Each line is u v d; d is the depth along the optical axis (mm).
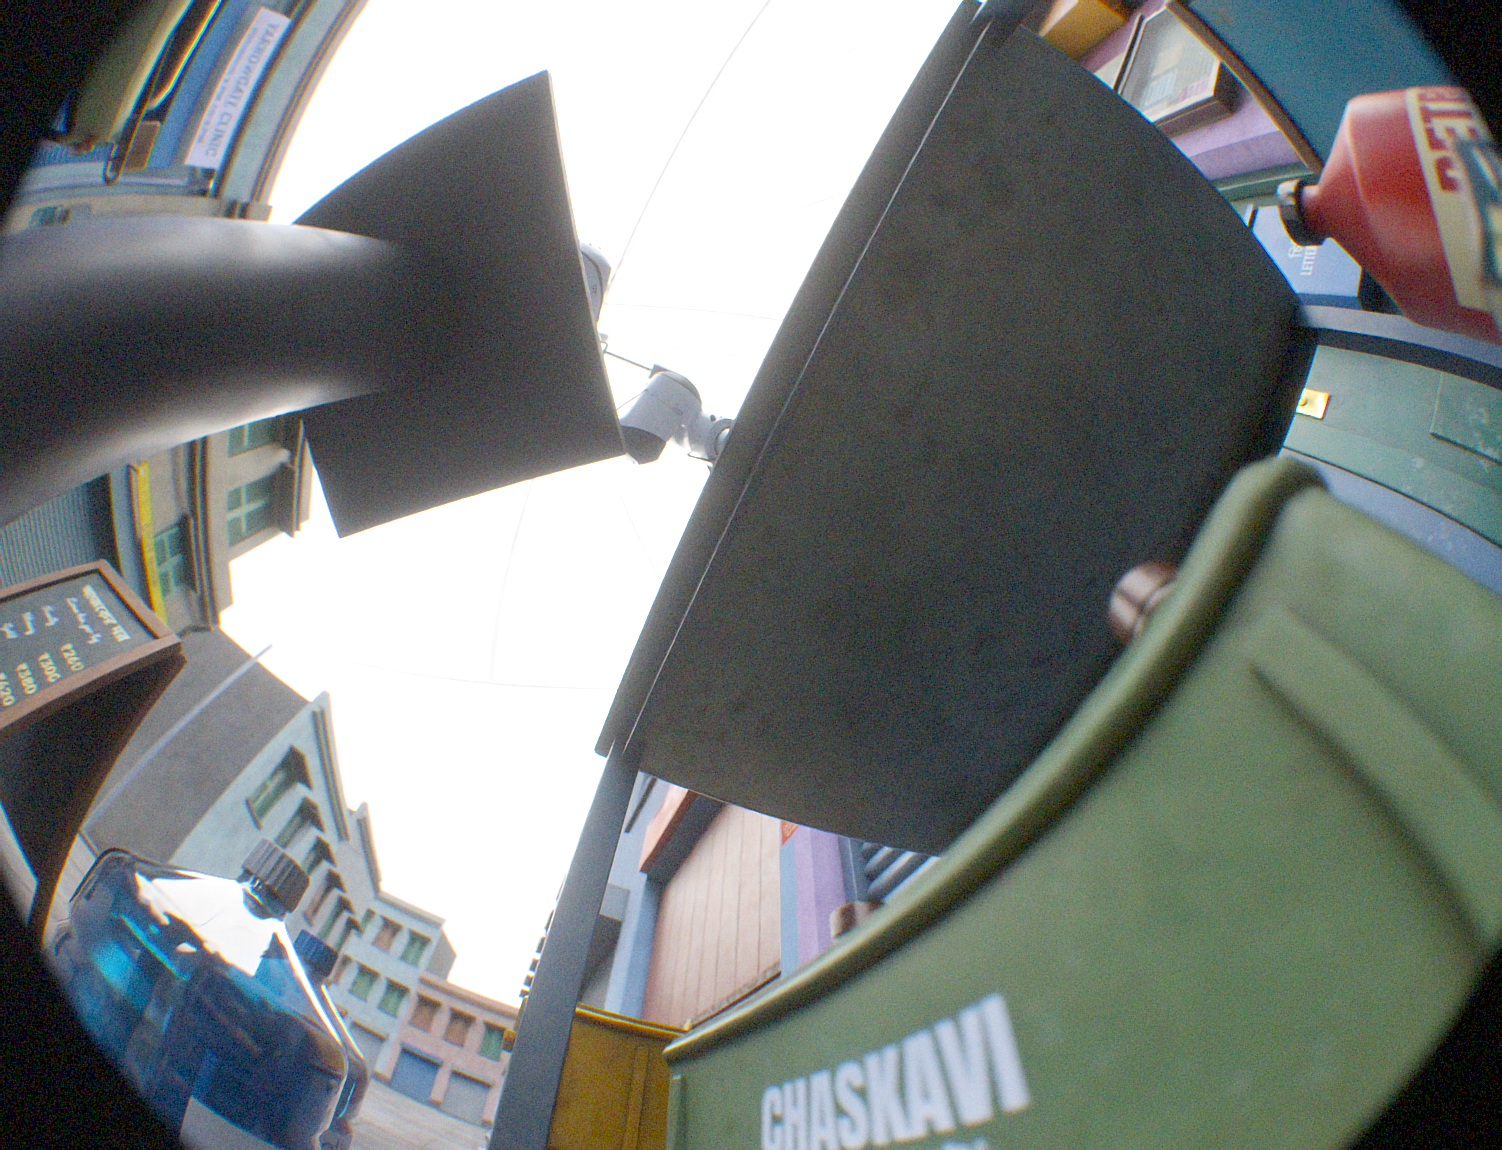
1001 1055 68
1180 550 415
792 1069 121
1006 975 84
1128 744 91
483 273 321
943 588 429
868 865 1226
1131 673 95
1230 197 685
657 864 3113
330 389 236
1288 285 303
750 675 461
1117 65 1090
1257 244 292
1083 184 298
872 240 296
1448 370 122
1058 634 448
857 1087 94
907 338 355
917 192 313
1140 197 296
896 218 321
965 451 386
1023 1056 64
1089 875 82
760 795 521
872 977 122
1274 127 412
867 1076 94
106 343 58
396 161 275
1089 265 325
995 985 85
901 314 349
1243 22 142
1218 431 369
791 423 380
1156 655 89
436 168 283
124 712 322
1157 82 812
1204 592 83
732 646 450
